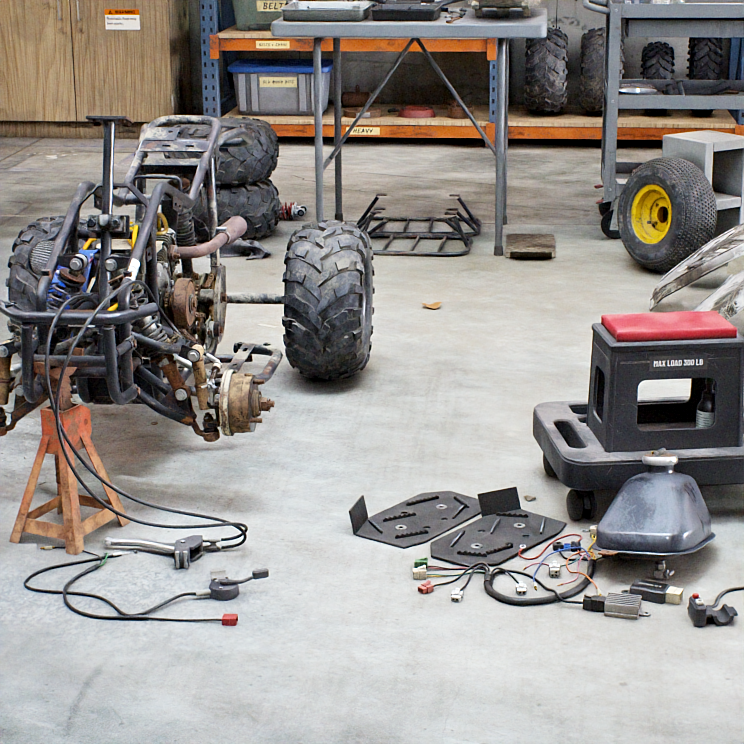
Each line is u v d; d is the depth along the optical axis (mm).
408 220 5794
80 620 2740
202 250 3525
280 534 3092
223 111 8008
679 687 2505
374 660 2596
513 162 7007
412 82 7878
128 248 3323
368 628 2706
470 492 3295
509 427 3678
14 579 2901
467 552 2977
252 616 2752
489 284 4946
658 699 2470
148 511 3206
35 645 2653
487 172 6779
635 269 5123
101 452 3534
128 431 3666
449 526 3112
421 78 7868
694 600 2718
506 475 3386
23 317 2948
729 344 3070
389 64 7864
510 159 7081
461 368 4115
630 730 2381
